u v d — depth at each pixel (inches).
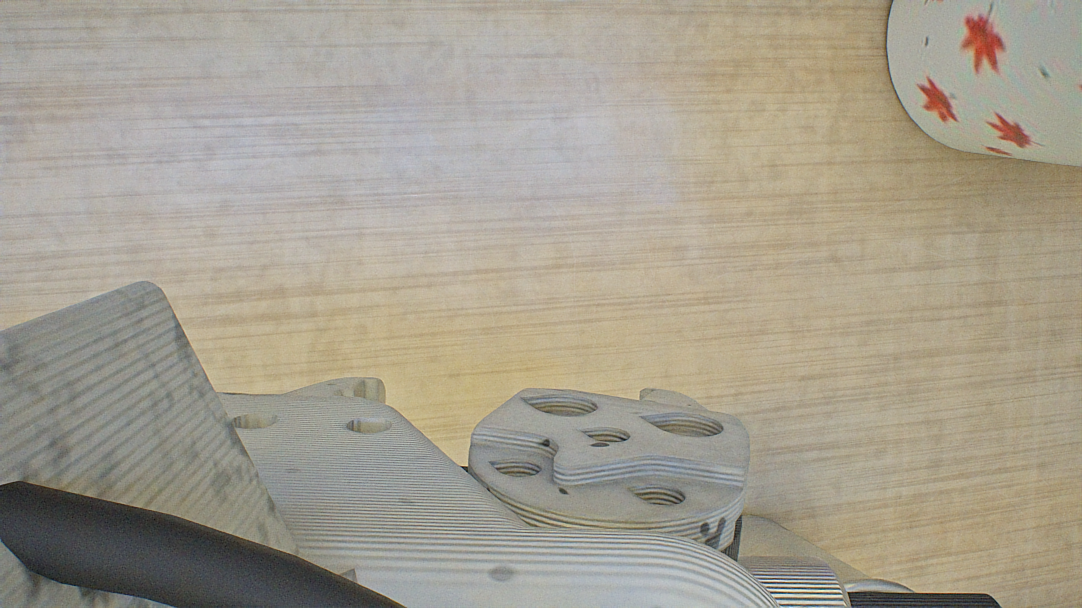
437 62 7.01
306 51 6.78
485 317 7.45
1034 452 8.97
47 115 6.45
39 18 6.33
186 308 6.90
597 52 7.29
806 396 8.26
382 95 6.96
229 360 7.04
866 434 8.48
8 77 6.35
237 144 6.78
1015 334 8.68
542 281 7.50
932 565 8.92
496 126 7.20
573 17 7.19
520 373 7.60
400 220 7.16
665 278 7.75
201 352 6.98
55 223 6.58
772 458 8.29
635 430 2.24
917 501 8.74
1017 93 6.15
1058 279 8.69
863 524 8.64
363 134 6.98
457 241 7.29
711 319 7.91
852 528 8.62
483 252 7.35
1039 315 8.71
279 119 6.82
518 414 2.32
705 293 7.86
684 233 7.72
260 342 7.07
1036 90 5.93
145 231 6.74
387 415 2.24
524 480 2.01
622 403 2.48
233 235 6.89
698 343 7.92
